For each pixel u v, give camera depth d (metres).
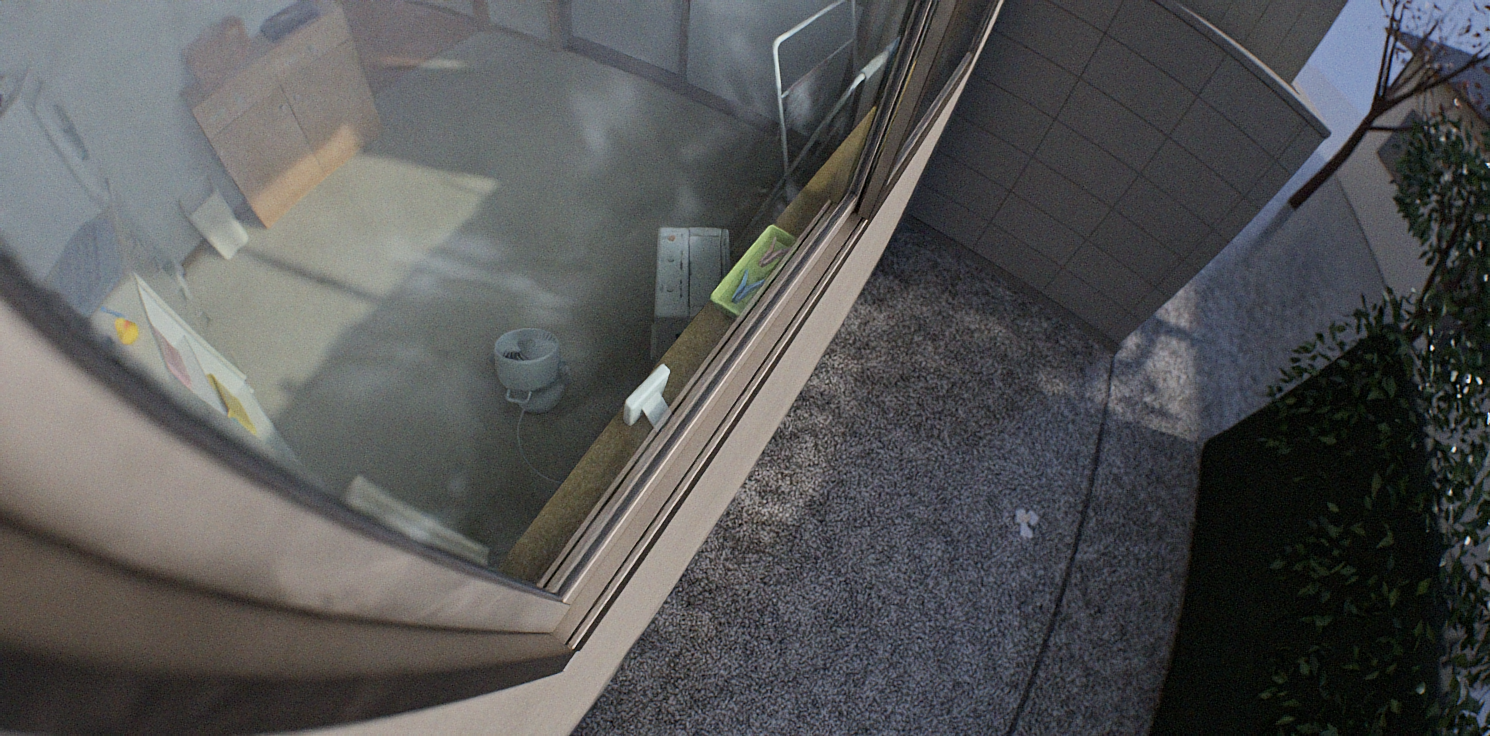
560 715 0.733
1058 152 1.802
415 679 0.182
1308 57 1.028
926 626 1.556
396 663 0.173
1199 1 1.189
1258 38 1.126
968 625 1.567
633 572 0.608
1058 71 1.578
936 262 2.396
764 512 1.704
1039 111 1.732
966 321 2.239
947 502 1.797
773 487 1.753
